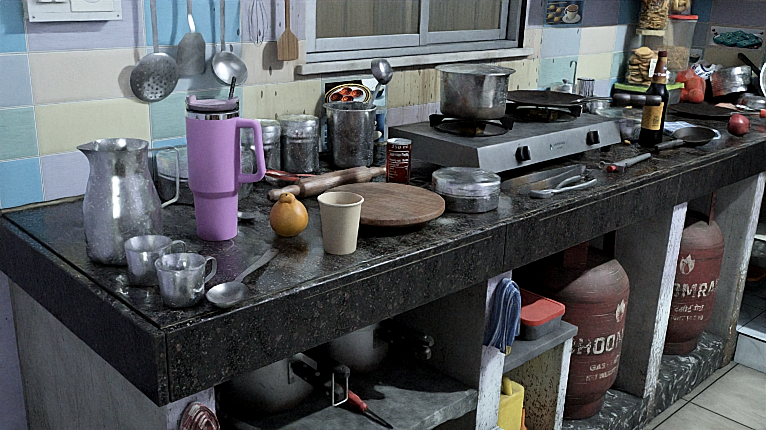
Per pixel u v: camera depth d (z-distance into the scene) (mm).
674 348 2549
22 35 1412
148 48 1590
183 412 1099
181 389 1064
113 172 1187
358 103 1915
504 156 1782
